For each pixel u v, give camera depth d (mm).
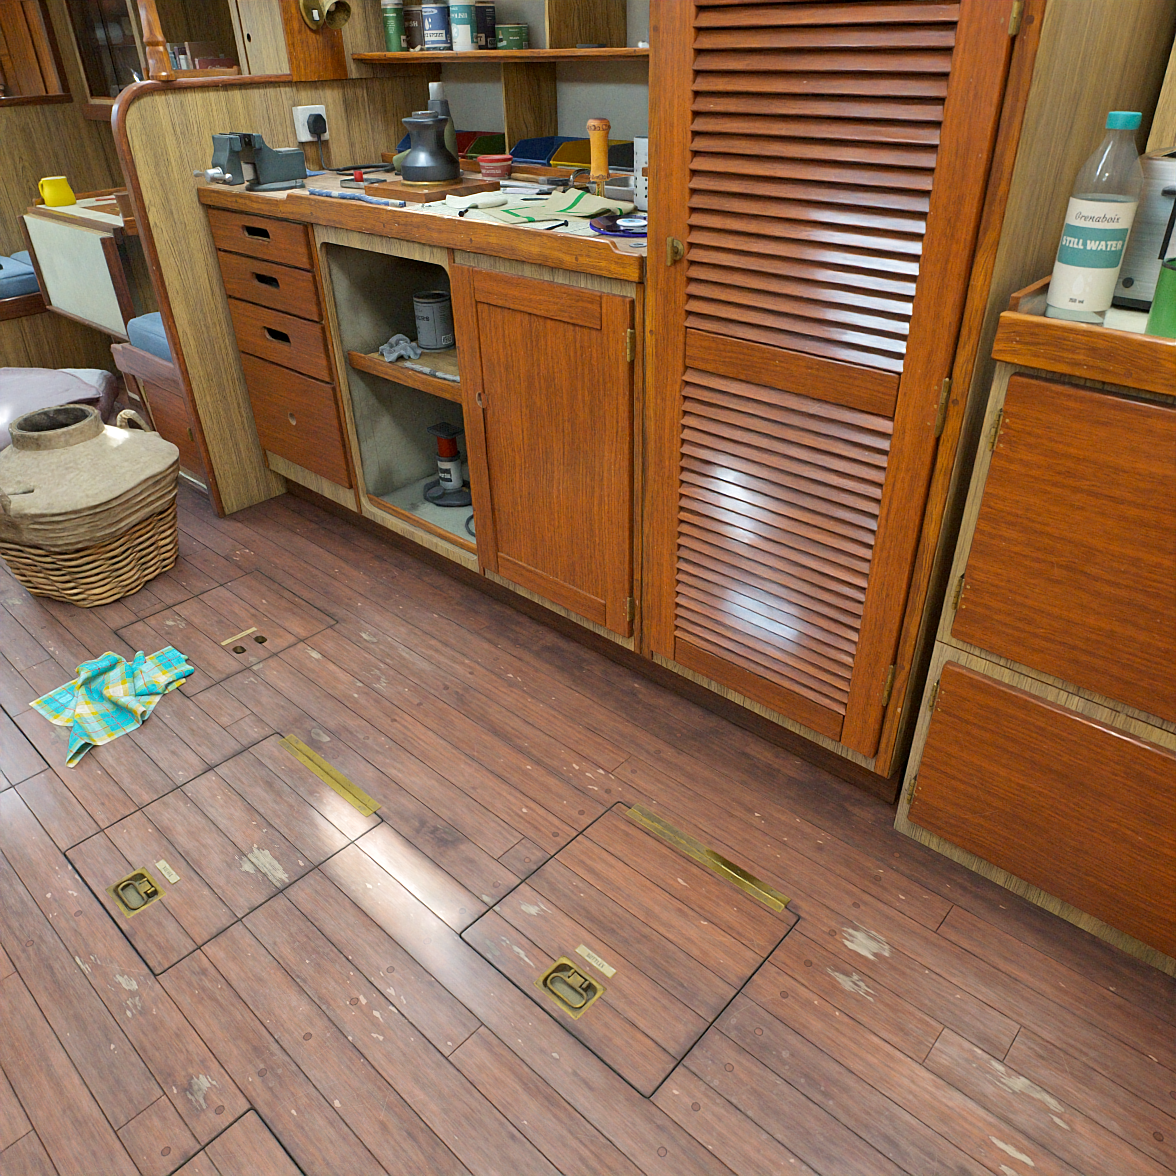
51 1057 1203
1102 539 1080
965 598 1240
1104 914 1291
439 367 2108
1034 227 1107
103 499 2034
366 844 1522
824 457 1310
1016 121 971
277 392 2375
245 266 2222
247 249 2182
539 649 2001
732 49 1213
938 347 1123
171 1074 1182
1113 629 1116
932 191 1051
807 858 1479
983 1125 1107
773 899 1408
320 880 1458
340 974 1309
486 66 2487
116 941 1362
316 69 2332
